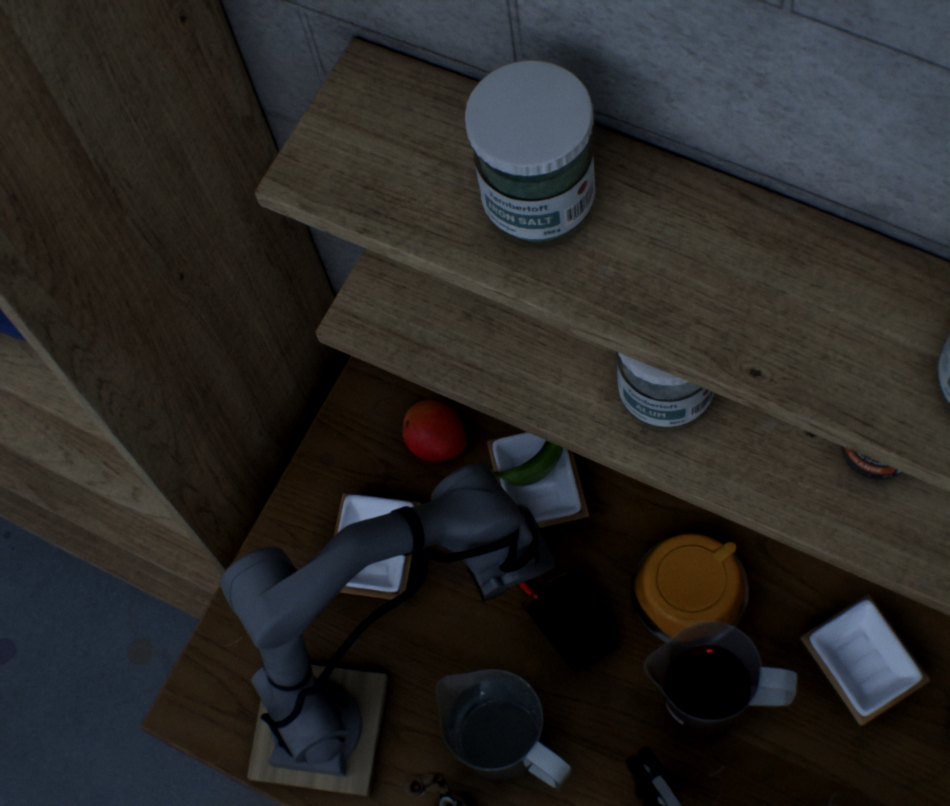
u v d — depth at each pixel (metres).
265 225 1.742
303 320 1.953
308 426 2.118
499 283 1.276
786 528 1.460
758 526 1.469
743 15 1.096
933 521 1.446
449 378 1.557
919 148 1.132
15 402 2.079
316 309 1.978
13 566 2.917
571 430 1.521
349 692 1.819
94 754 2.759
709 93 1.206
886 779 1.728
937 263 1.242
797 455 1.486
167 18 1.376
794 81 1.137
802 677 1.785
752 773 1.749
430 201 1.313
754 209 1.278
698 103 1.226
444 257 1.291
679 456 1.499
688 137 1.279
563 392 1.538
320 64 1.474
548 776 1.736
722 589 1.783
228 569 1.386
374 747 1.791
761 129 1.215
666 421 1.479
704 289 1.255
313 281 1.932
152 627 2.841
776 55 1.119
